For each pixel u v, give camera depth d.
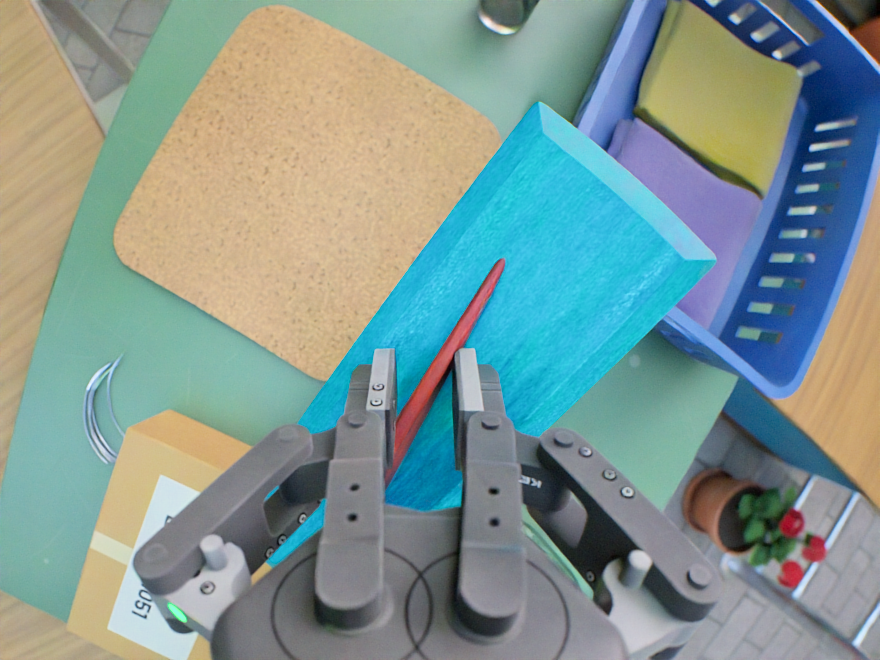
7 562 0.449
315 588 0.109
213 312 0.351
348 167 0.304
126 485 0.324
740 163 0.244
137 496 0.326
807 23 0.536
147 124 0.304
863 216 0.190
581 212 0.126
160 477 0.320
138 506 0.328
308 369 0.360
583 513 0.133
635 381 0.338
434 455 0.189
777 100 0.210
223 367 0.368
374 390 0.150
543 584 0.100
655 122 0.257
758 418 0.786
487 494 0.110
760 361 0.270
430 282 0.157
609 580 0.105
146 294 0.352
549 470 0.125
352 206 0.314
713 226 0.265
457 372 0.150
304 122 0.295
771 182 0.259
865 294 0.484
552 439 0.125
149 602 0.354
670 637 0.098
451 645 0.096
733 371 0.273
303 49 0.273
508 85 0.271
